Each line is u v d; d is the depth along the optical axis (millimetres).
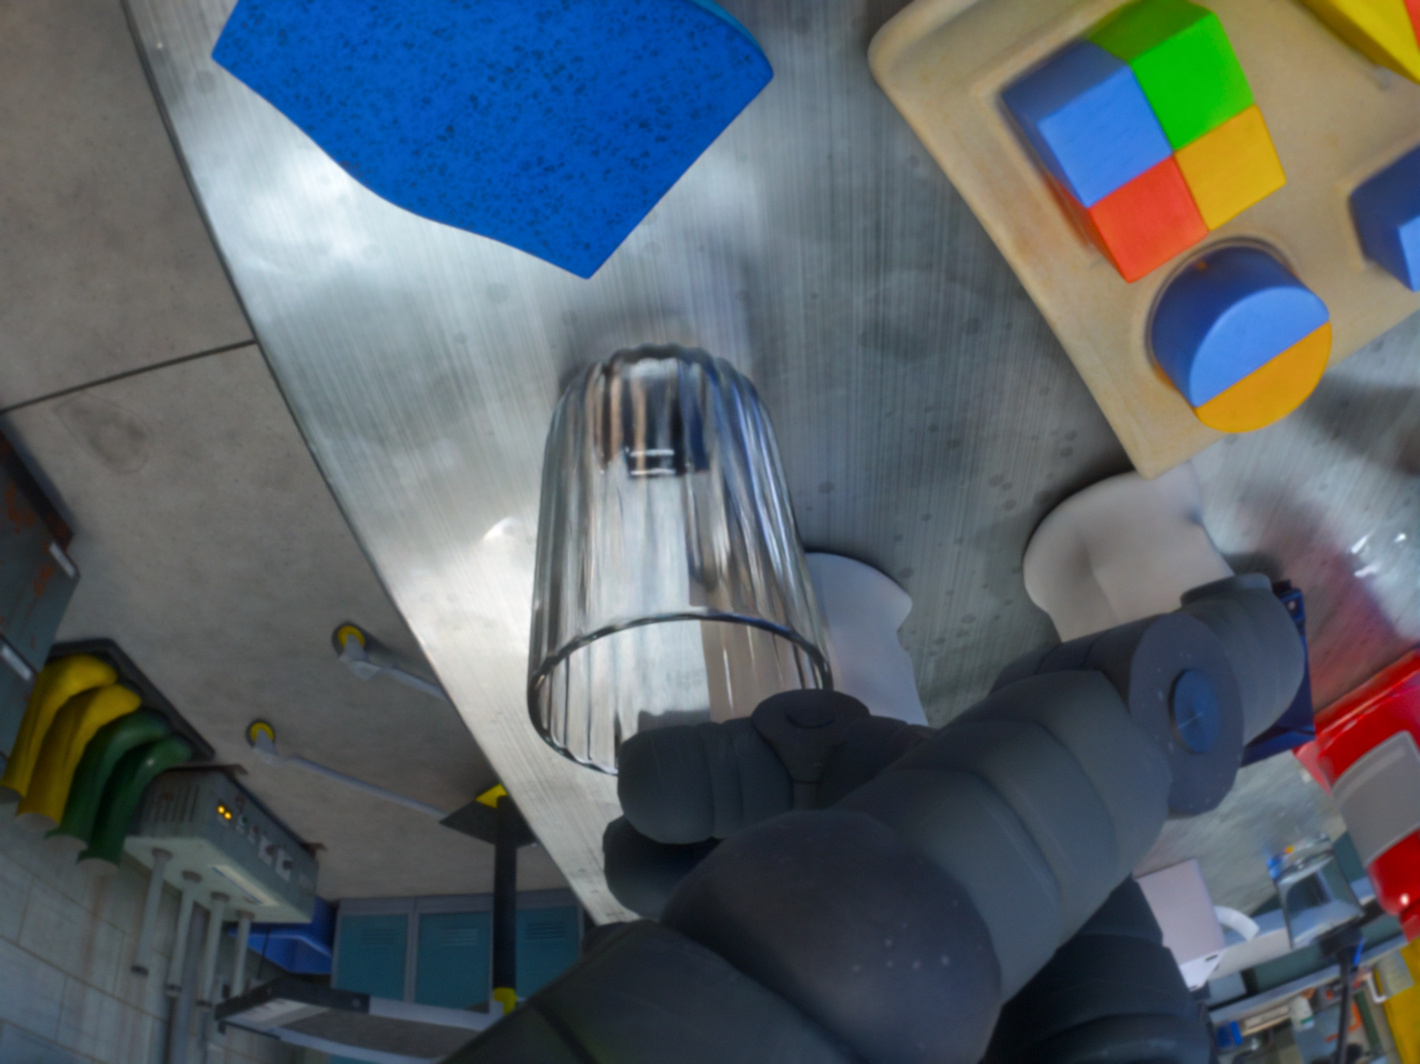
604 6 145
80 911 1776
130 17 148
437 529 278
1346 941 1780
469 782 2154
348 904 2711
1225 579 79
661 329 232
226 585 1540
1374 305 218
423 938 2610
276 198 189
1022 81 177
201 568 1500
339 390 234
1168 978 56
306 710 1865
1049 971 59
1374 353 257
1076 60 167
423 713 1905
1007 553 315
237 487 1369
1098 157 167
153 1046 1885
